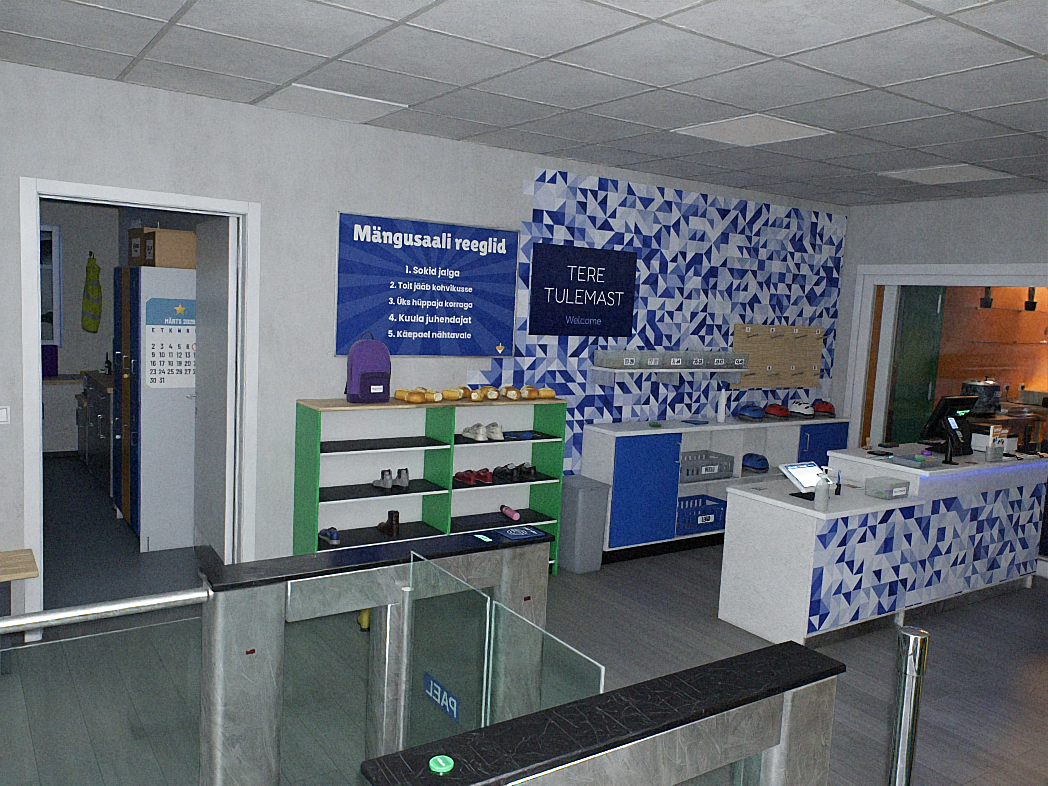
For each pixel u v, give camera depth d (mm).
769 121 4019
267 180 4361
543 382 5498
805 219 6755
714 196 6161
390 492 4676
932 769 3283
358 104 4112
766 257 6553
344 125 4554
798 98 3596
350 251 4642
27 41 3365
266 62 3465
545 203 5339
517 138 4806
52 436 7966
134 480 5410
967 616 4996
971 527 5045
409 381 4955
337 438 4735
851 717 3664
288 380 4548
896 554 4631
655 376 6048
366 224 4676
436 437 4926
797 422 6472
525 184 5238
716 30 2772
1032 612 5131
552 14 2697
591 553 5398
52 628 4157
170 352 5317
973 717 3732
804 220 6750
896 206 6713
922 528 4746
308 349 4590
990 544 5197
